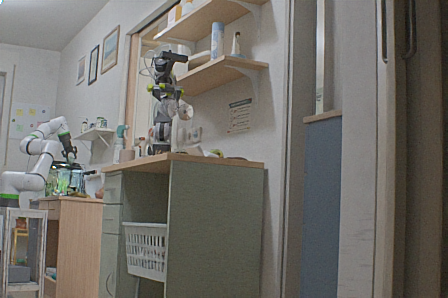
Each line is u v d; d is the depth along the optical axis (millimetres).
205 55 2995
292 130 2497
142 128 4745
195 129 3294
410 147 1241
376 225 1287
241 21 2975
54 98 6772
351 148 1401
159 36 3349
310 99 2554
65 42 6476
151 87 2635
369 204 1325
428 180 1196
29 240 5503
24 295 4488
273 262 2507
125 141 4509
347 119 1425
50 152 4342
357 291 1327
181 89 2709
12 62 6575
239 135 2878
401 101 1234
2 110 6535
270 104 2657
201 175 2481
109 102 4847
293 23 2554
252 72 2765
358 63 1407
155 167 2778
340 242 1400
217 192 2506
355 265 1344
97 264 4398
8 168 6462
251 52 2855
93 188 5017
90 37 5656
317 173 1585
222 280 2477
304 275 1587
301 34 2567
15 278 3947
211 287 2452
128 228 2817
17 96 6580
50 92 6757
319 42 6126
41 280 4054
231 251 2509
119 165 2949
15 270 3952
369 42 1378
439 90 1201
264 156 2659
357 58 1412
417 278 1186
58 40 6407
